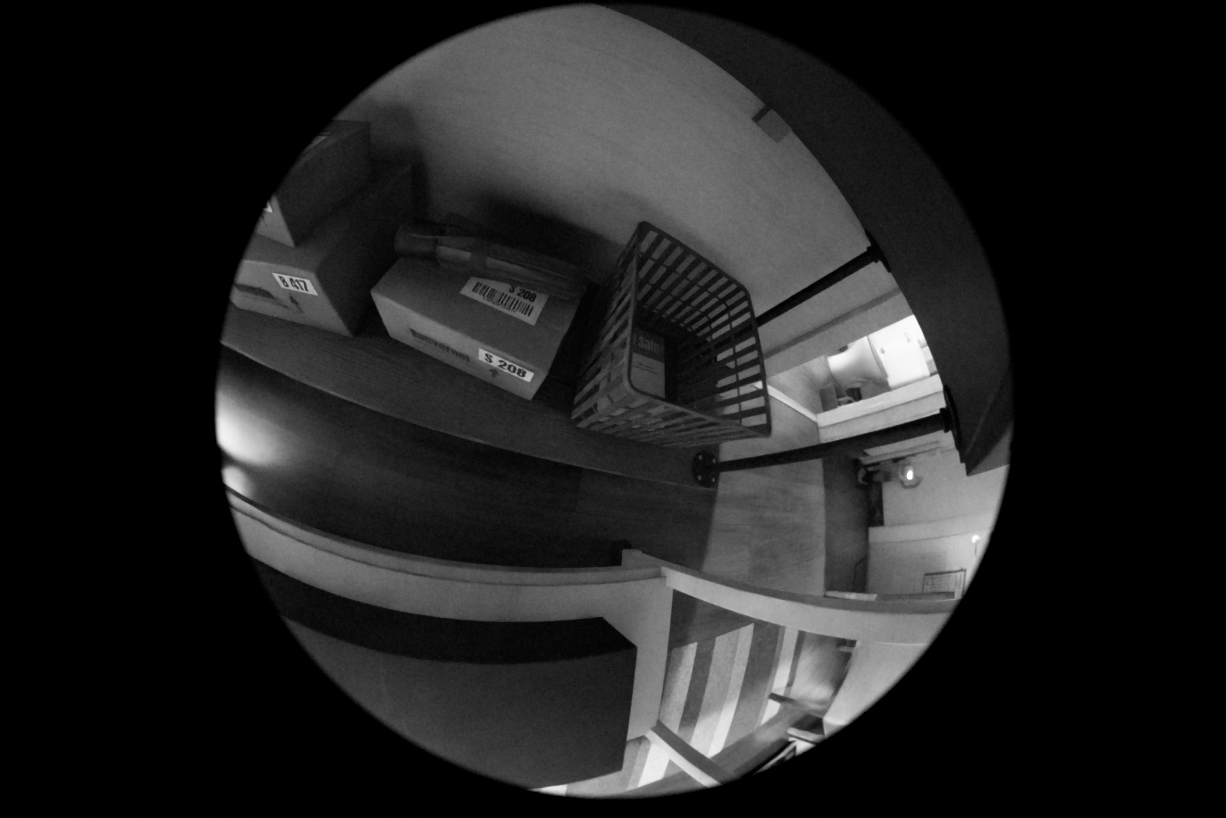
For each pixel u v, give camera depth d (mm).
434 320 251
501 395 372
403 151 258
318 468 334
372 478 392
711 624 639
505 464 533
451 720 122
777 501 945
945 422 163
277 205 87
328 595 159
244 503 131
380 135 216
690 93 200
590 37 139
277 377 312
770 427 334
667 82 191
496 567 311
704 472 503
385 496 396
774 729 587
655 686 312
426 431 472
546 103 226
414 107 192
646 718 280
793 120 148
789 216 330
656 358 534
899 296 362
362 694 89
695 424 314
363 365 282
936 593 476
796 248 380
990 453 65
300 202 114
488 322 281
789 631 788
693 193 338
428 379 326
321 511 315
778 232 363
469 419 341
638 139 272
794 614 199
